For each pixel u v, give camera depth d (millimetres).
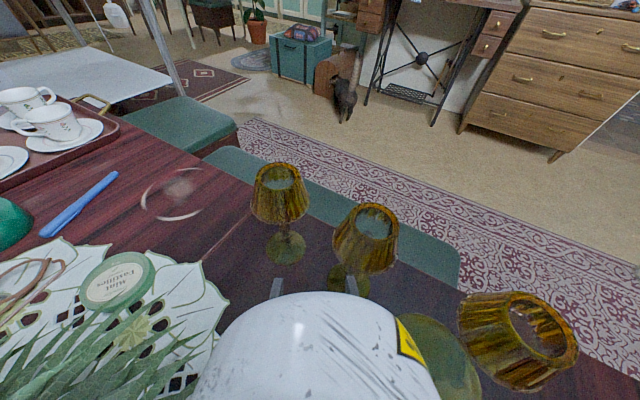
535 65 1260
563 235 1133
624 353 788
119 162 409
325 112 1810
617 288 953
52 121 383
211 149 852
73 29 1690
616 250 1095
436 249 539
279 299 79
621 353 787
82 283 249
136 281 254
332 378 51
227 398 51
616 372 246
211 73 2152
